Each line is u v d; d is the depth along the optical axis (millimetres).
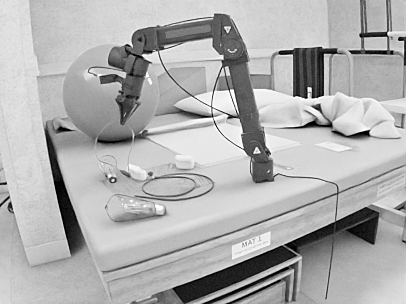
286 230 876
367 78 3380
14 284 1289
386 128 1270
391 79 3115
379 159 1034
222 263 791
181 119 1984
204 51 2996
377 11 3062
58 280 1331
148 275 698
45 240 1448
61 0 2326
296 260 1081
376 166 1012
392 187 1117
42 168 1378
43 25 2308
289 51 2809
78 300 1204
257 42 3267
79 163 1211
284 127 1589
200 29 833
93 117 1313
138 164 1152
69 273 1383
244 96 856
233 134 1489
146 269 684
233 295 999
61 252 1493
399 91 3060
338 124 1332
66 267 1429
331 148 1181
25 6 1196
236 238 784
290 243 1238
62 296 1226
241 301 1037
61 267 1429
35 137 1337
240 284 978
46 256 1460
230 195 841
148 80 1379
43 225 1431
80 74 1285
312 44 3630
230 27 798
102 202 845
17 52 1228
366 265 1291
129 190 915
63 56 2439
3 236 1717
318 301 1123
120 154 1298
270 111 1612
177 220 726
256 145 871
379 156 1058
